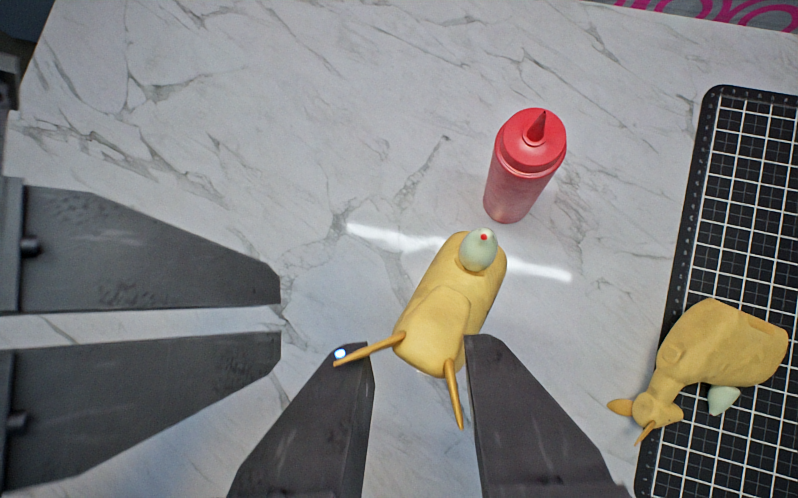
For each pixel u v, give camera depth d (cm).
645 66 47.4
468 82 49.5
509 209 40.3
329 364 16.8
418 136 49.2
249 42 53.7
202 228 50.5
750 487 39.8
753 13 45.0
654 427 39.1
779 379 40.9
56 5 58.1
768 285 42.3
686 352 37.2
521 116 30.4
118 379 12.0
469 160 48.1
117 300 12.2
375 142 49.7
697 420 41.2
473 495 42.7
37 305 11.1
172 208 51.4
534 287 45.1
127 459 47.3
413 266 46.9
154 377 12.5
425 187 48.2
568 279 44.9
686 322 38.8
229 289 14.3
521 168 30.6
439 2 51.5
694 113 46.0
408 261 47.1
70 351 11.4
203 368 13.4
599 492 10.4
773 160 44.1
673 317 42.9
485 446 12.6
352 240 48.2
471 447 43.4
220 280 14.2
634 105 46.9
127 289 12.4
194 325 48.8
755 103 45.2
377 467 44.1
